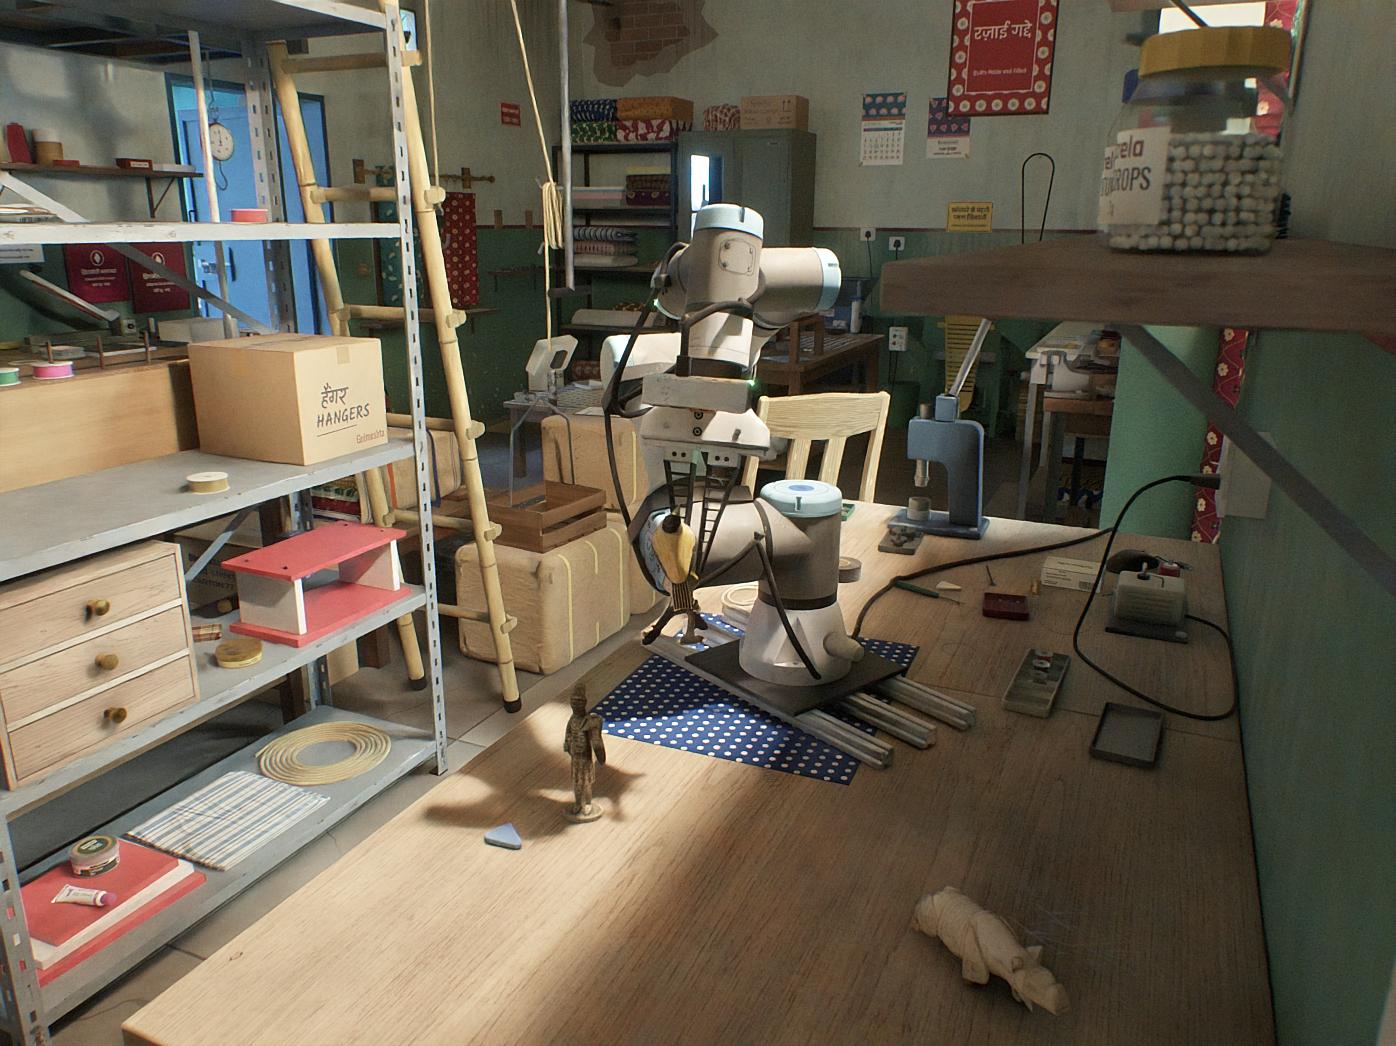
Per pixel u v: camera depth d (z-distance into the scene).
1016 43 6.560
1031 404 4.362
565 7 2.904
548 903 0.804
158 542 1.862
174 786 2.579
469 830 0.899
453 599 3.854
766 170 6.937
